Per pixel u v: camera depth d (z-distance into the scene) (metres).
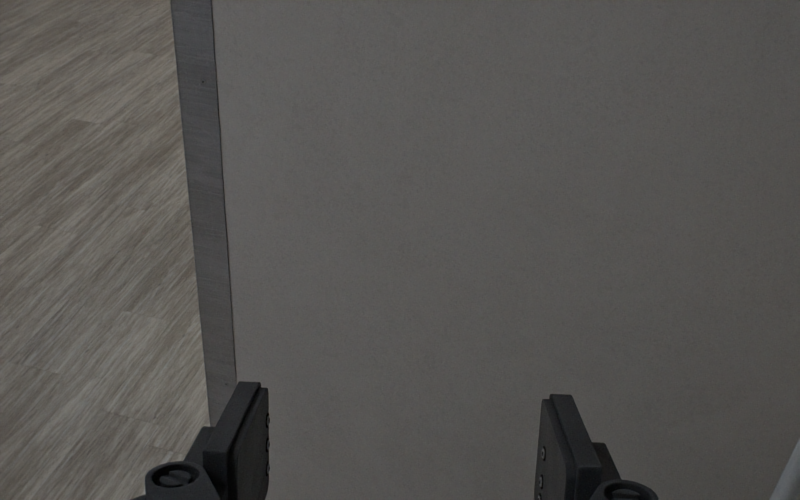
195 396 2.070
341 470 1.233
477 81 0.846
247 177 0.985
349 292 1.042
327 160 0.944
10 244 2.534
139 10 4.211
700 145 0.823
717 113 0.802
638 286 0.930
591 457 0.179
